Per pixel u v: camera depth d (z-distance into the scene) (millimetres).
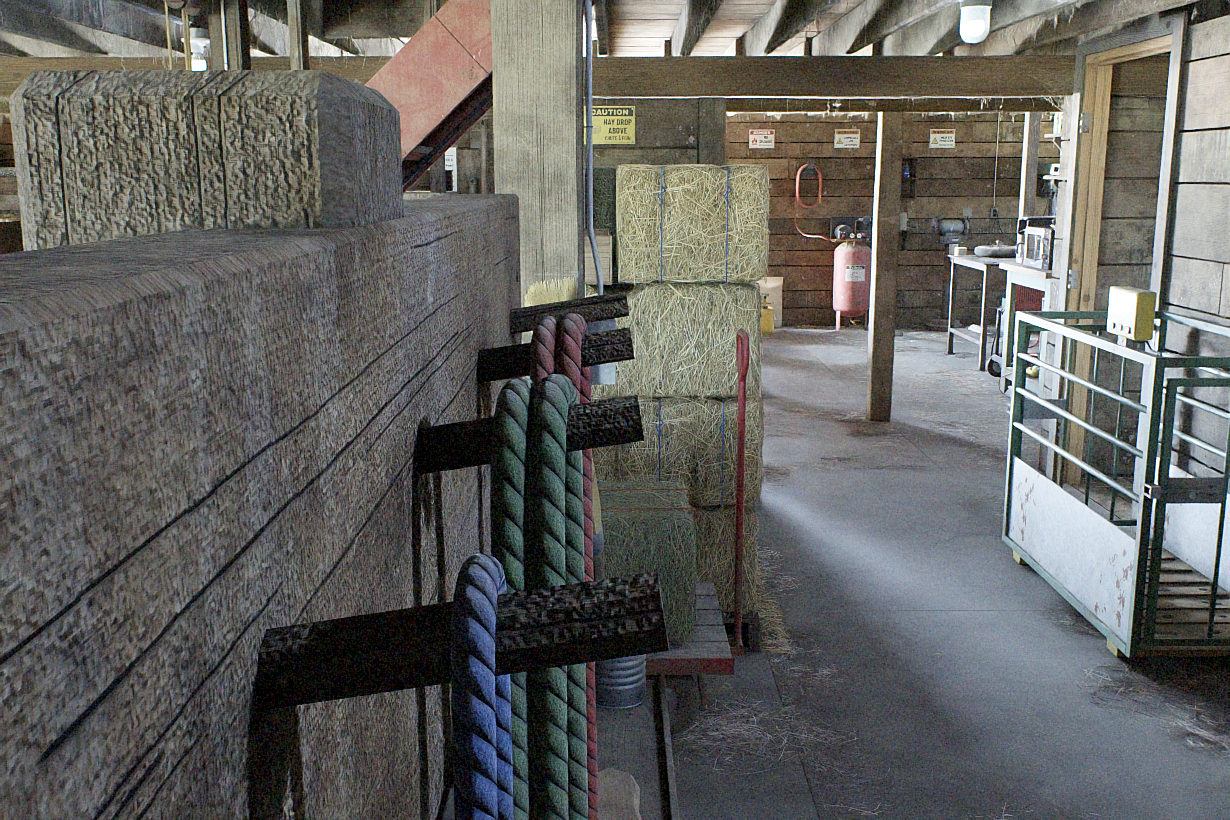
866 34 5240
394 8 4954
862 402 8062
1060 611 4204
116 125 306
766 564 4711
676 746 3217
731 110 7101
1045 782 3023
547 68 1774
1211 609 3602
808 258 11951
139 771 163
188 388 182
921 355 10145
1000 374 9026
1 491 126
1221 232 4327
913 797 2951
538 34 1764
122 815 157
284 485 235
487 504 612
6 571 127
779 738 3254
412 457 384
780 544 4972
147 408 166
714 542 3779
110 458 154
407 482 375
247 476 211
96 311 150
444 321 458
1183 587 4201
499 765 239
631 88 5670
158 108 305
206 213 311
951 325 10160
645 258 3614
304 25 3842
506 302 725
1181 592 4128
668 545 3154
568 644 215
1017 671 3697
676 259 3615
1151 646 3677
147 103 305
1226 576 4172
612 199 4866
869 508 5504
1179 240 4647
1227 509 4163
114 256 208
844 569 4655
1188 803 2920
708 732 3292
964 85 5678
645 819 1364
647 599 215
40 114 305
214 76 309
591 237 1888
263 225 311
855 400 8133
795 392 8437
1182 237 4623
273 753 227
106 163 308
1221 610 3979
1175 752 3178
